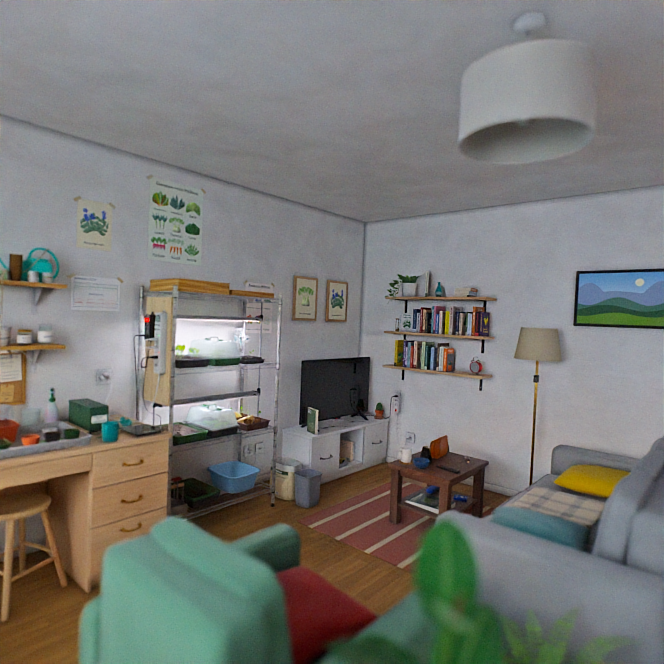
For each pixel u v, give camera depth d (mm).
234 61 1904
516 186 3460
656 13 1512
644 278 3342
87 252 2911
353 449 4514
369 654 705
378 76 1975
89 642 1296
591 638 1640
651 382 3327
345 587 2527
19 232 2635
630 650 1564
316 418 3962
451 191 3662
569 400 3676
